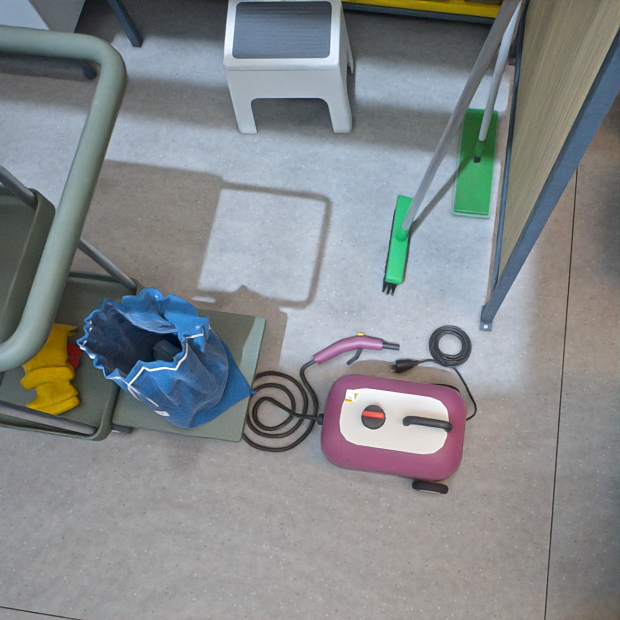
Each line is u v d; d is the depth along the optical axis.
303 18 1.386
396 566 1.283
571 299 1.441
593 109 0.662
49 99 1.613
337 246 1.486
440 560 1.285
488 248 1.479
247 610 1.263
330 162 1.550
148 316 1.000
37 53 0.547
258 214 1.513
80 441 1.364
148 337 1.177
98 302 1.270
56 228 0.482
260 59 1.359
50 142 1.577
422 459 1.119
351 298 1.449
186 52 1.648
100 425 1.169
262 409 1.379
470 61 1.628
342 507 1.318
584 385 1.384
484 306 1.433
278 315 1.440
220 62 1.638
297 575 1.281
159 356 1.163
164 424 1.198
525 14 1.479
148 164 1.555
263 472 1.340
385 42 1.649
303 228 1.501
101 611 1.266
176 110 1.598
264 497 1.325
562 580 1.271
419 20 1.667
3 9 1.376
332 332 1.426
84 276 1.274
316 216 1.509
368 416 1.093
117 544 1.303
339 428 1.130
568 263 1.466
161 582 1.280
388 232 1.495
